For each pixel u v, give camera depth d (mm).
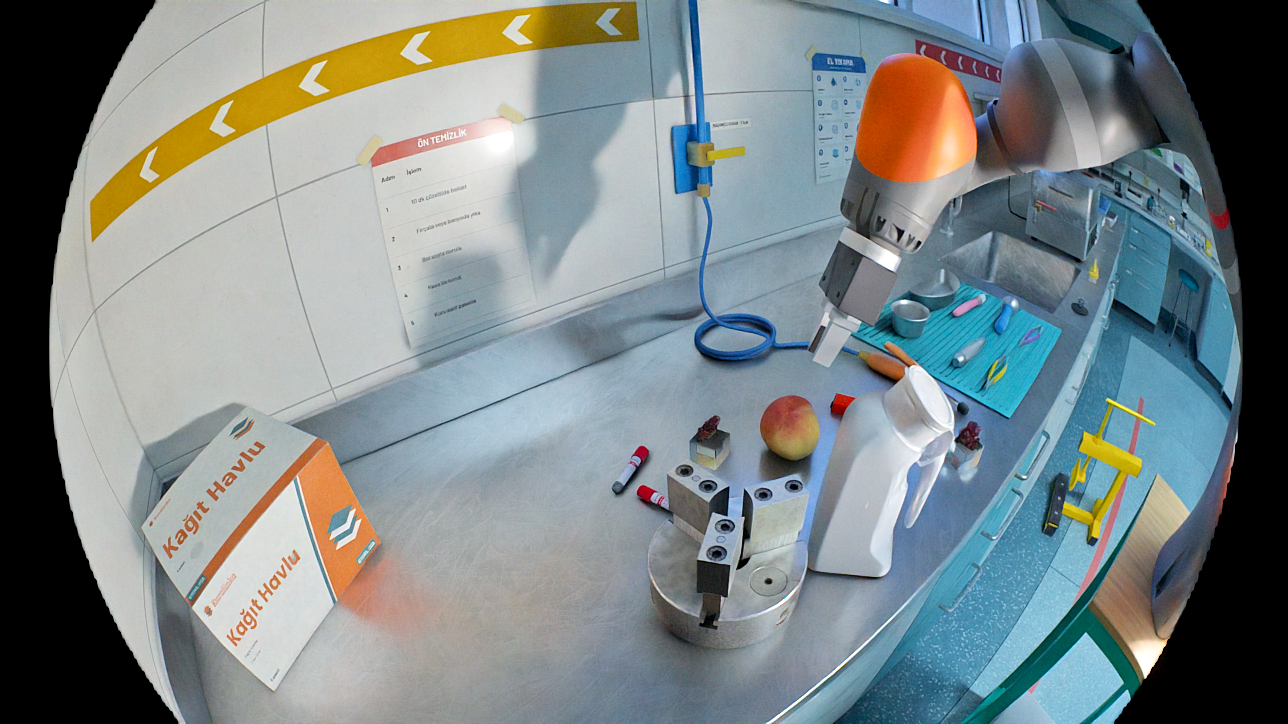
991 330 928
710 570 417
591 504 662
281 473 466
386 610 508
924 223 460
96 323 361
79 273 280
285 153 531
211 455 484
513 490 688
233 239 525
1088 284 1116
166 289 467
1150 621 261
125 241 381
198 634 381
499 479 707
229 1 347
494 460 741
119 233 366
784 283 1149
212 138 442
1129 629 288
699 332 985
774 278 1124
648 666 459
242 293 560
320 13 466
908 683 1092
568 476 708
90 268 324
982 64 1405
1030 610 1151
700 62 790
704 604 448
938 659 1131
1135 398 1873
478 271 772
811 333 980
